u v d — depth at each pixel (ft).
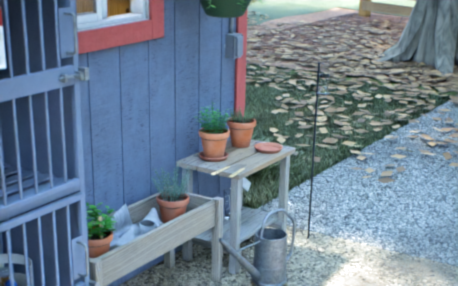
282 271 12.966
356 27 38.807
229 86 14.384
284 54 31.201
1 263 9.812
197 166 13.003
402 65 29.657
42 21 8.950
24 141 9.678
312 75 28.174
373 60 30.654
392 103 24.652
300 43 34.210
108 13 15.324
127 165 12.397
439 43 29.252
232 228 13.110
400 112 23.593
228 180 15.064
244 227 14.029
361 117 22.821
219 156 13.249
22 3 7.946
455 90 26.094
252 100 24.309
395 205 16.650
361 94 25.507
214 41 13.675
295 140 20.770
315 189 17.396
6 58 9.406
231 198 12.936
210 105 13.997
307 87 26.577
